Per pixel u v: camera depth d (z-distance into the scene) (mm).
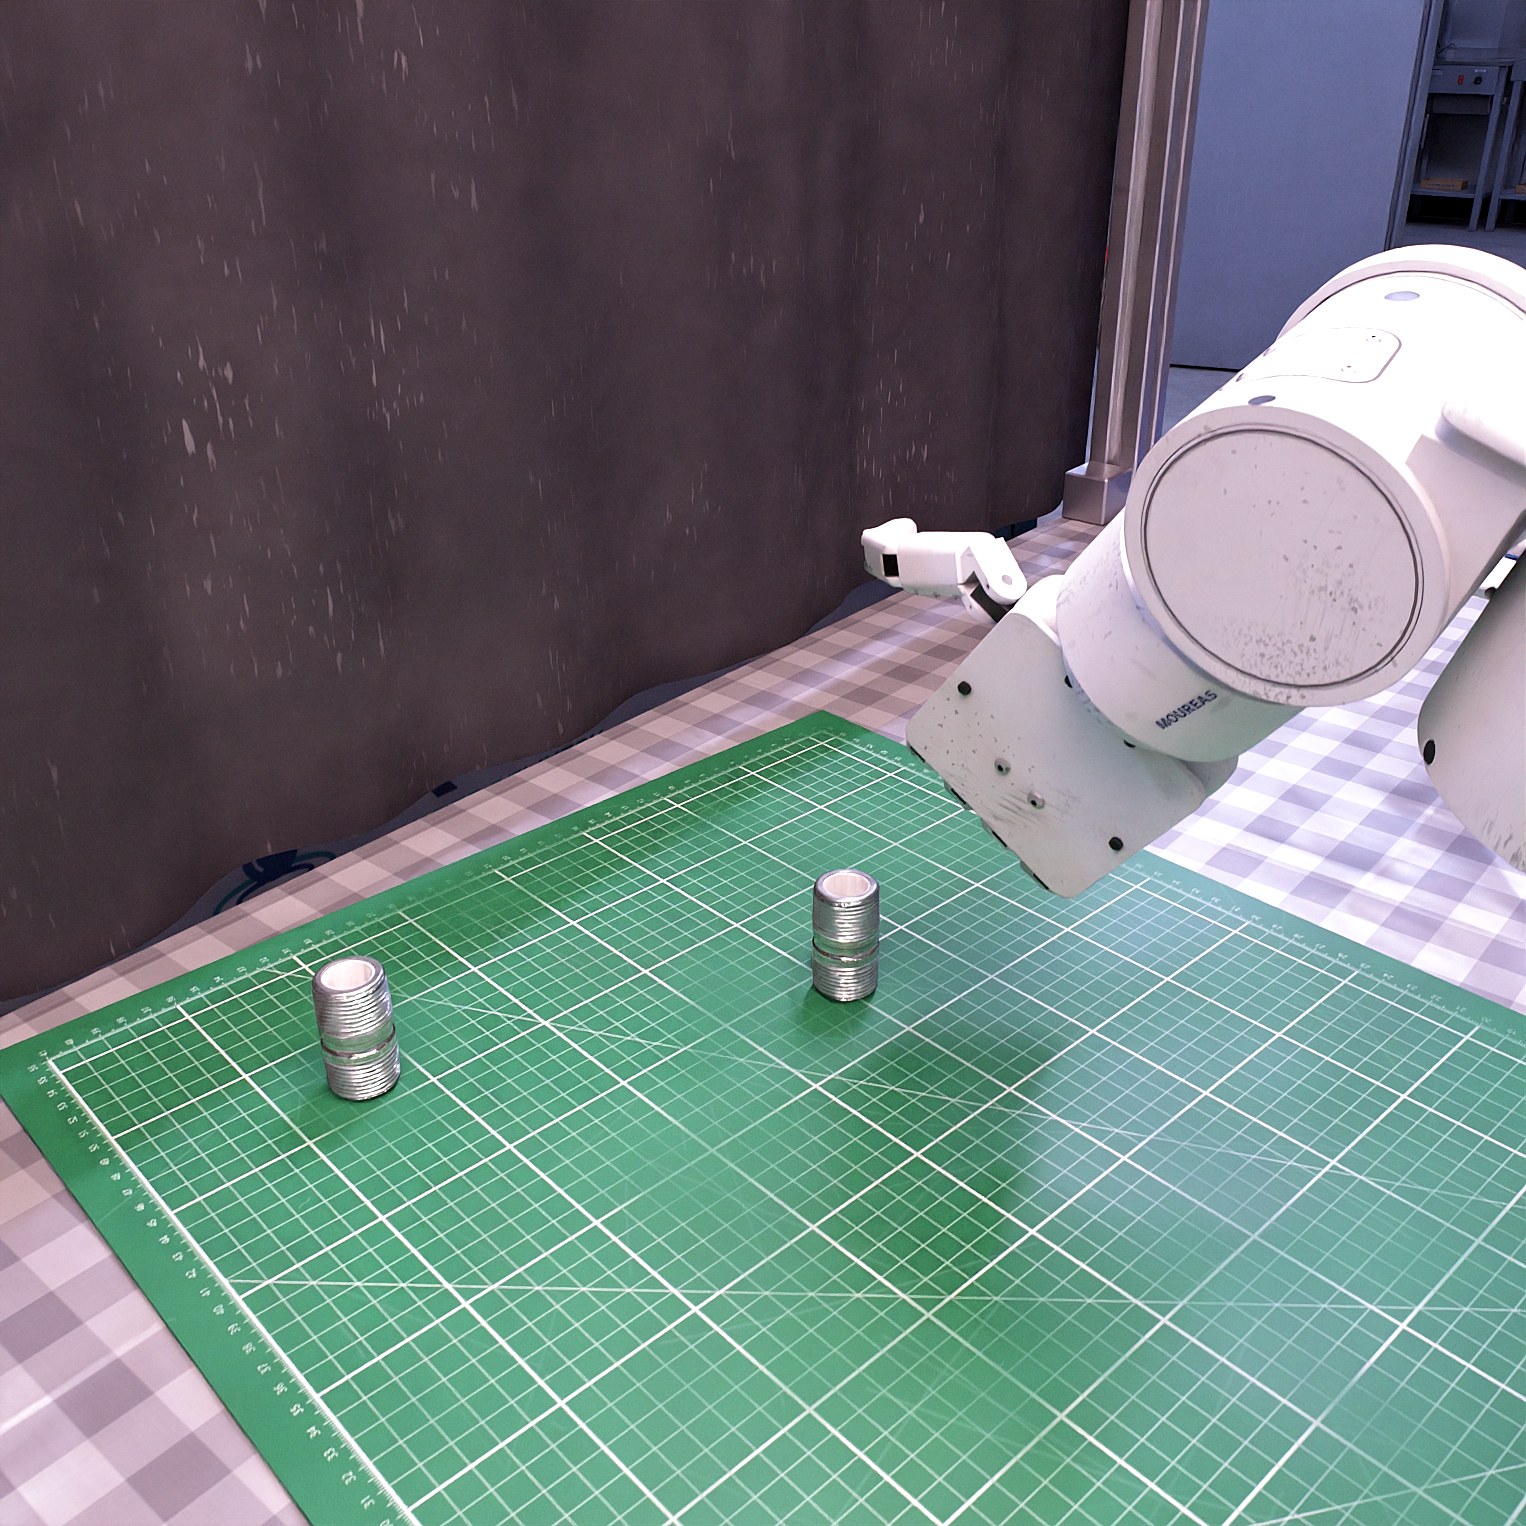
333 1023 530
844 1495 401
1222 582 352
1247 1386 431
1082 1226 488
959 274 972
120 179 565
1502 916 652
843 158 870
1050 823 473
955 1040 575
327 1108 543
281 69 586
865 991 596
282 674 675
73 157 549
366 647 697
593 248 741
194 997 605
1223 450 333
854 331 933
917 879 679
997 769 473
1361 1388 430
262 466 634
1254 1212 492
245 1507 403
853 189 890
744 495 866
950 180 940
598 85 715
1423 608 322
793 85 803
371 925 650
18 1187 513
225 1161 519
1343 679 345
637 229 760
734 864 692
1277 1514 395
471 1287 467
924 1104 542
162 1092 552
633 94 732
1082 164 1065
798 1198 500
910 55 889
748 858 697
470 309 687
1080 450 1201
